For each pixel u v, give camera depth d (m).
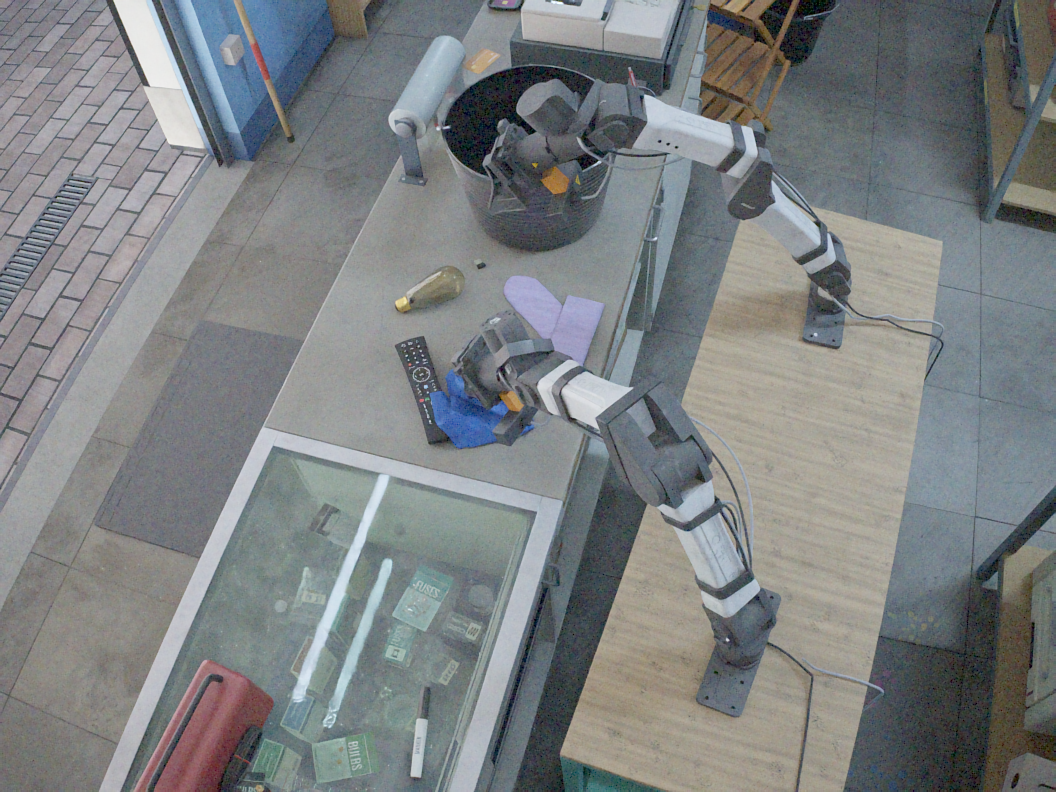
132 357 2.845
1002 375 2.671
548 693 2.233
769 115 3.321
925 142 3.225
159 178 3.292
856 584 1.368
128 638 2.339
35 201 3.274
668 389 1.120
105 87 3.622
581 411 1.209
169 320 2.919
